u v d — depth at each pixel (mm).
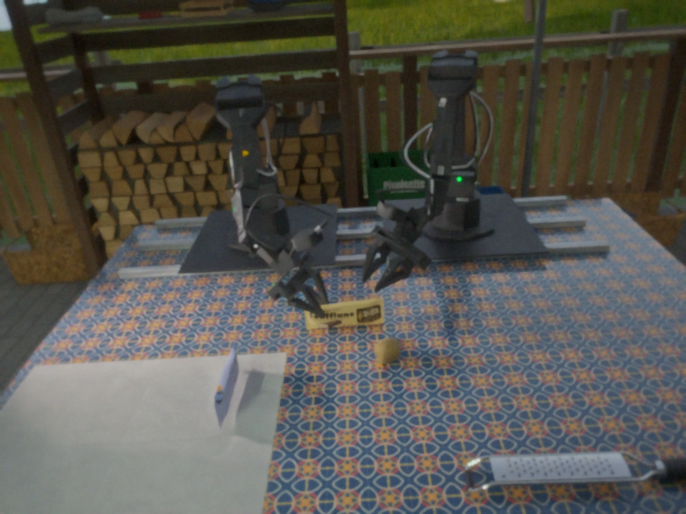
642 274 1255
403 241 1123
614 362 997
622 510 735
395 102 3253
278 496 788
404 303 1210
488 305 1183
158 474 835
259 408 948
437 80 1192
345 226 1583
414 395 953
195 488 809
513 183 4149
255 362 1059
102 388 1020
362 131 5085
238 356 1079
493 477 794
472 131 3338
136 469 847
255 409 946
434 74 1204
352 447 859
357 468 823
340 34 2519
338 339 1109
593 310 1143
